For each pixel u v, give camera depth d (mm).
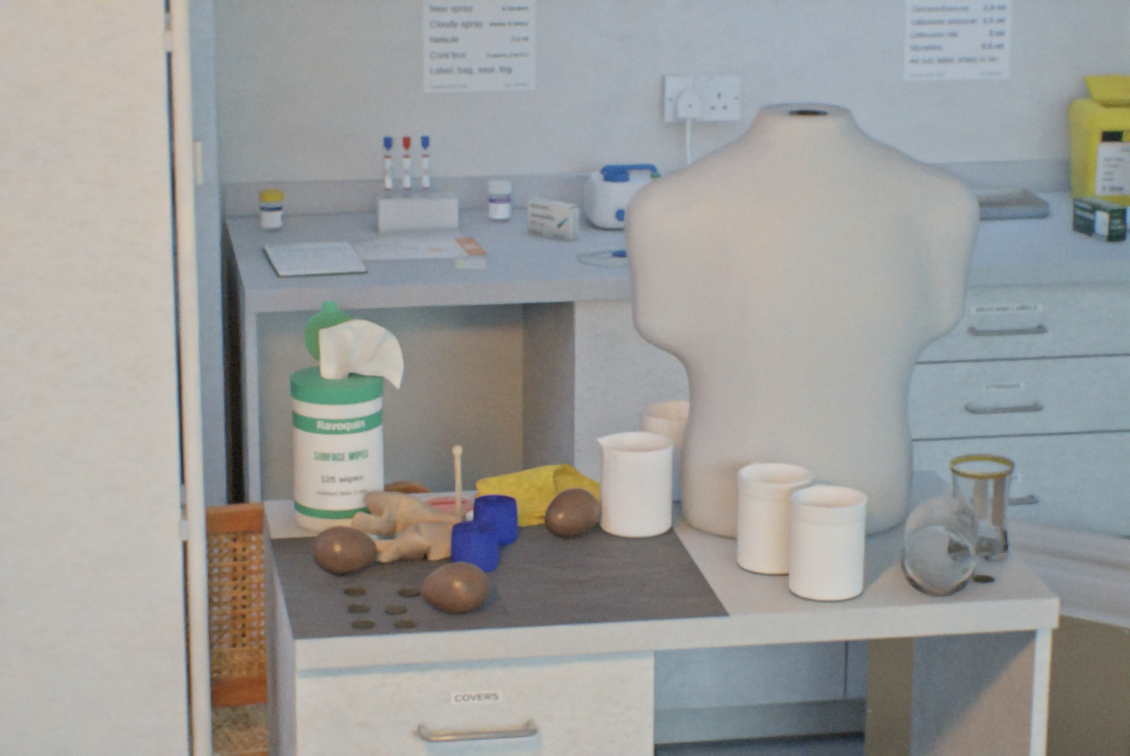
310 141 5486
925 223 3627
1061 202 5641
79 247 3460
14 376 3488
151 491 3554
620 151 5591
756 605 3451
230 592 4059
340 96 5473
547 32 5506
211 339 5089
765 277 3566
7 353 3479
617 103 5565
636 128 5584
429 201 5347
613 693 3445
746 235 3568
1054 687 4667
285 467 5646
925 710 3999
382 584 3513
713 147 5620
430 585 3396
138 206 3459
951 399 5219
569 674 3429
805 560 3459
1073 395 5257
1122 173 5557
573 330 5084
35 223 3444
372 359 3693
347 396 3645
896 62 5636
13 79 3395
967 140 5701
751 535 3550
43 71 3398
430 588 3395
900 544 3668
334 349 3693
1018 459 5272
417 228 5357
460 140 5533
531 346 5551
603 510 3699
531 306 5531
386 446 5669
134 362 3508
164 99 3430
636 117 5579
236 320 5246
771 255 3562
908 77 5645
